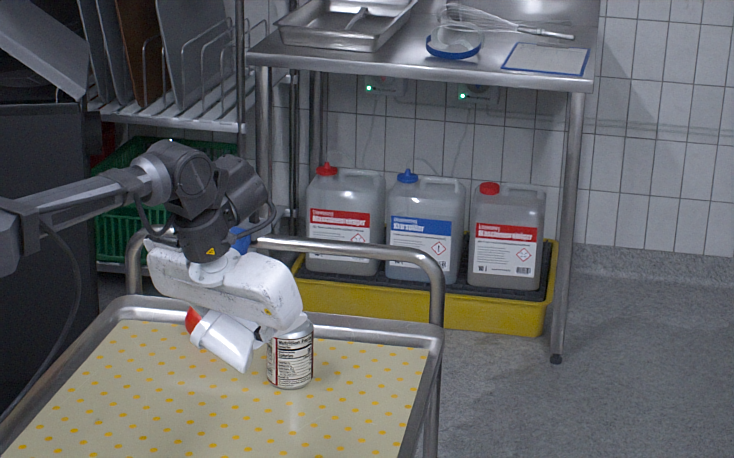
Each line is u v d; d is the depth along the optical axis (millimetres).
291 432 1521
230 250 1332
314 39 3224
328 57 3149
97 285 3398
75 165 2801
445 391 3200
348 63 3136
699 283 3972
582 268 4012
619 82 3788
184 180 1210
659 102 3795
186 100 3449
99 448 1462
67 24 3502
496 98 3762
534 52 3320
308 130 3967
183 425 1523
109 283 3727
